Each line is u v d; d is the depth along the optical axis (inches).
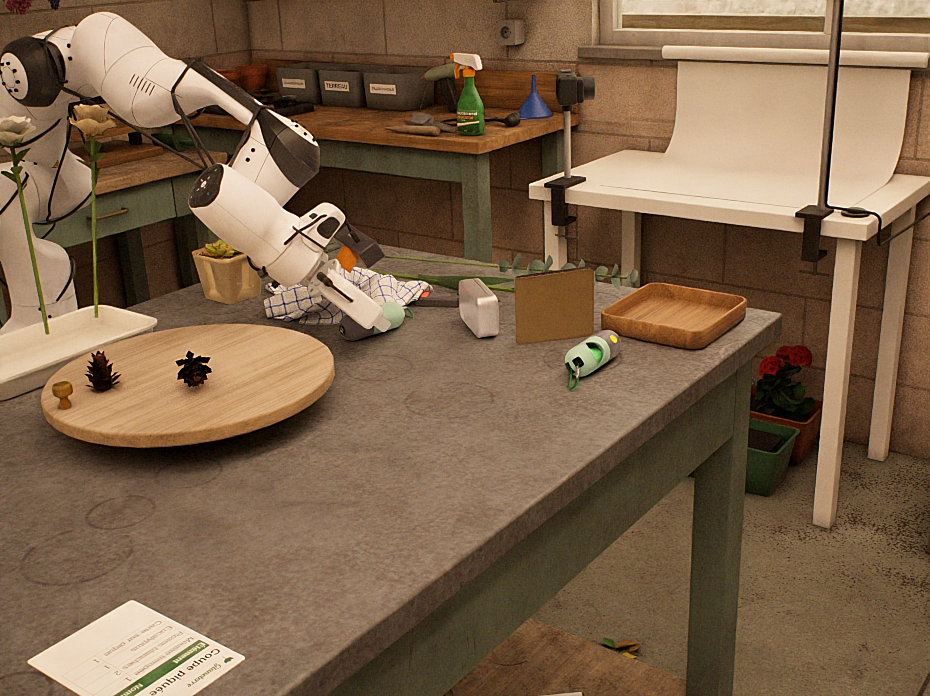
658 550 104.83
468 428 49.78
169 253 157.80
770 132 117.24
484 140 117.63
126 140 148.34
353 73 141.49
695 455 58.90
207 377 51.48
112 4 142.72
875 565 100.88
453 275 71.98
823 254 98.69
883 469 118.18
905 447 120.77
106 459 48.33
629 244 130.58
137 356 54.50
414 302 66.37
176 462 47.76
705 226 127.03
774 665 88.01
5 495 45.54
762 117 117.55
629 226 129.80
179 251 156.33
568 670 75.01
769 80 115.84
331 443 48.90
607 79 128.72
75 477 46.82
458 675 43.21
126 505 44.29
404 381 55.31
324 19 152.44
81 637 35.88
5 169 72.39
